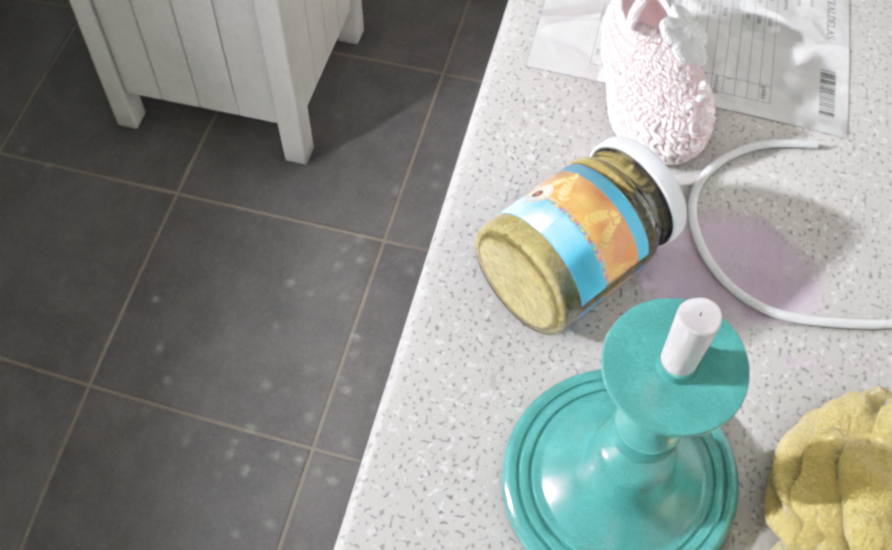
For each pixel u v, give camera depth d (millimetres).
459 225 494
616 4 523
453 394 449
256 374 1379
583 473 403
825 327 466
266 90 1433
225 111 1504
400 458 433
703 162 515
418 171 1555
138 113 1589
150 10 1343
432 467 431
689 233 492
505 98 536
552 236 423
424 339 463
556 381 452
